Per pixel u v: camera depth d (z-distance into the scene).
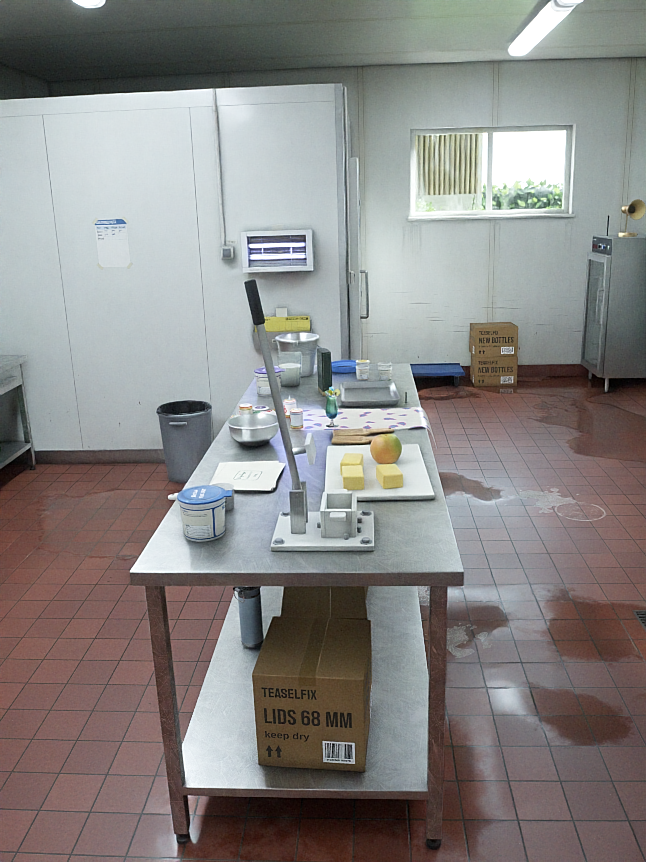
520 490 4.561
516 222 7.063
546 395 6.736
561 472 4.836
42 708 2.676
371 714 2.291
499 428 5.809
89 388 5.142
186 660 2.946
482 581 3.486
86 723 2.592
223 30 5.219
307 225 4.756
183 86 6.880
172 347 5.029
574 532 3.963
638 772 2.283
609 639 2.989
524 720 2.539
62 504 4.567
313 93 4.531
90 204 4.791
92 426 5.220
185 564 1.842
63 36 5.193
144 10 4.608
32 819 2.176
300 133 4.601
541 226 7.061
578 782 2.255
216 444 2.772
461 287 7.264
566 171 7.002
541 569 3.579
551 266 7.160
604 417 6.010
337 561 1.834
